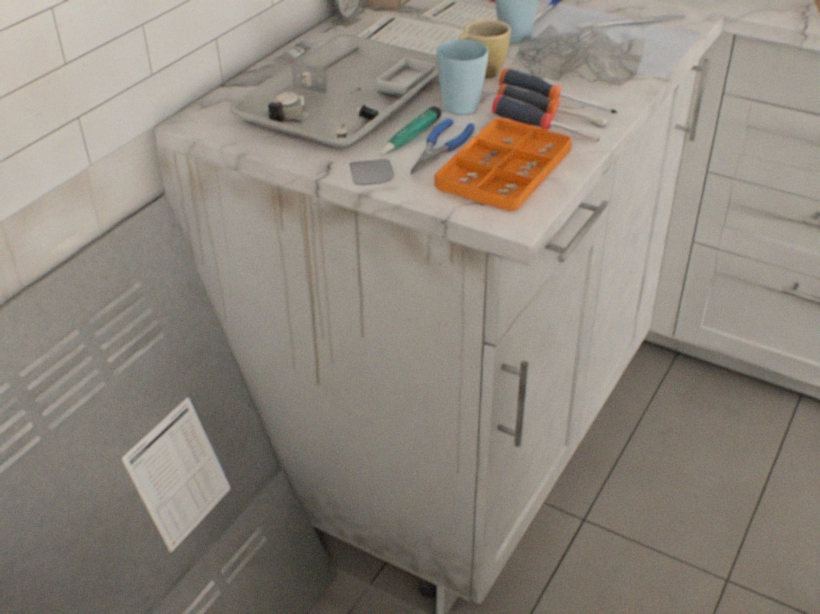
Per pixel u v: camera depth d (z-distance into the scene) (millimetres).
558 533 2067
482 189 1380
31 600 1448
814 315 2171
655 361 2479
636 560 2012
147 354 1593
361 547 1914
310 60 1678
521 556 2022
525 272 1437
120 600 1585
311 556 1931
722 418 2322
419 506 1738
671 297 2330
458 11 1881
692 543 2044
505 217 1336
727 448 2248
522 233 1306
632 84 1639
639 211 1977
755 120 1985
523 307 1481
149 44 1474
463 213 1344
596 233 1711
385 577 1986
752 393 2386
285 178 1450
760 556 2016
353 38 1734
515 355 1552
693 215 2178
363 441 1716
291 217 1491
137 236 1559
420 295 1441
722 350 2338
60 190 1414
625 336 2238
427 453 1642
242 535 1786
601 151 1470
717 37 1932
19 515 1421
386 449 1695
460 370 1487
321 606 1935
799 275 2126
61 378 1461
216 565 1737
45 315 1431
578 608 1926
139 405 1587
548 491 2010
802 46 1815
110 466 1549
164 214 1600
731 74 1958
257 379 1777
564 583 1971
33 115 1326
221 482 1753
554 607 1928
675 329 2376
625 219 1897
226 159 1493
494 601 1940
